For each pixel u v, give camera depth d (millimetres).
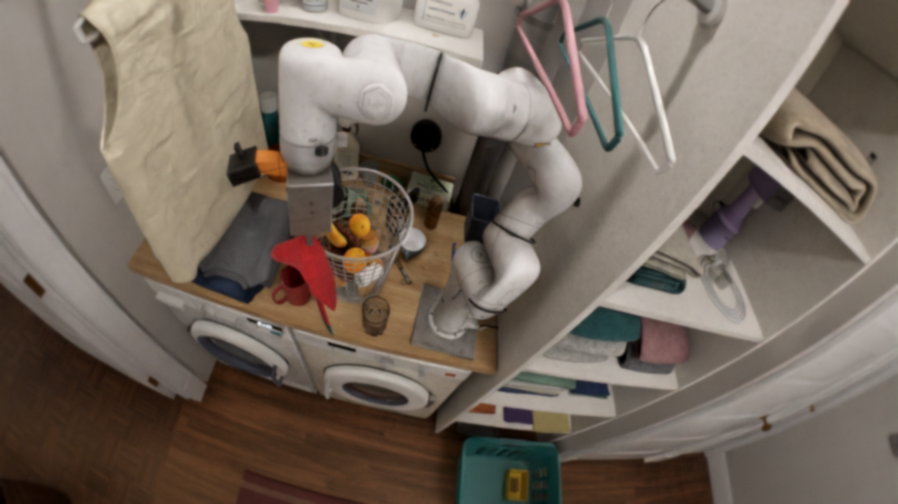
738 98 271
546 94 427
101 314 682
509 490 1401
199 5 404
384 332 904
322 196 399
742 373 650
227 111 600
